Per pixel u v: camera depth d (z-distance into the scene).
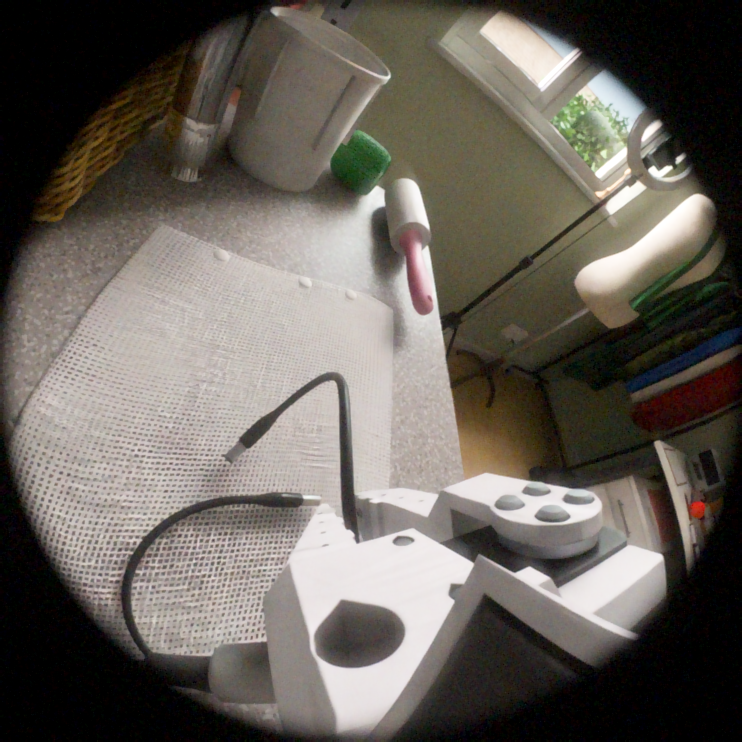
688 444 1.640
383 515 0.112
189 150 0.255
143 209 0.245
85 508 0.144
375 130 1.042
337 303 0.315
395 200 0.422
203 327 0.227
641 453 1.858
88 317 0.187
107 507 0.152
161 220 0.251
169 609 0.144
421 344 0.368
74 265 0.195
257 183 0.339
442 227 1.368
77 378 0.167
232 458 0.191
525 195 1.234
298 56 0.241
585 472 2.126
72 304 0.185
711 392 1.277
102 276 0.204
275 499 0.193
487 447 1.795
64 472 0.144
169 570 0.153
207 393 0.208
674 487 1.152
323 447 0.242
